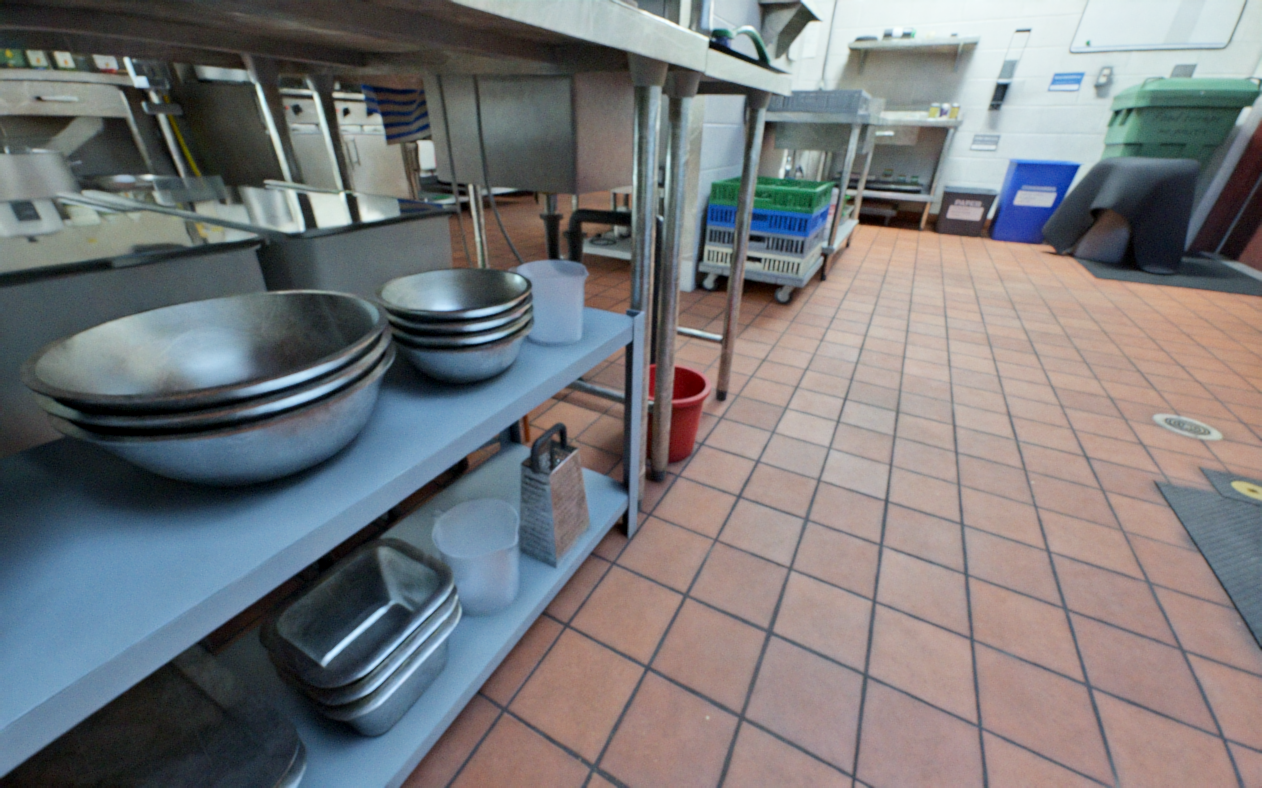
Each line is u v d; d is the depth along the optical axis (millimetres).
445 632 611
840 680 795
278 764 459
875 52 4464
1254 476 1318
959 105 4145
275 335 526
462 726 719
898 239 4066
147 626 320
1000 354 1996
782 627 876
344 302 523
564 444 820
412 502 1132
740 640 852
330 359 386
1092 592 966
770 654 830
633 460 965
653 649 833
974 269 3239
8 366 516
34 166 2450
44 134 2719
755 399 1608
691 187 2378
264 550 376
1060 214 3590
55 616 324
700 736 716
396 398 582
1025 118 4188
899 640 860
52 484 435
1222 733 745
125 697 514
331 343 532
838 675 802
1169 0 3591
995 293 2762
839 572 989
